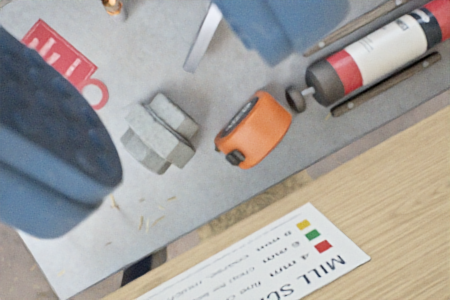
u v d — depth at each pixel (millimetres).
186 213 574
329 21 53
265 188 580
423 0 571
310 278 356
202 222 577
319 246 393
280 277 378
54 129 54
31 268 1428
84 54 539
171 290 457
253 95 557
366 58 528
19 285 1430
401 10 570
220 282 422
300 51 56
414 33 530
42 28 529
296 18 51
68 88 65
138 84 549
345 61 530
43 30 530
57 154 52
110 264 572
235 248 472
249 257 439
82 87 541
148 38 544
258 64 560
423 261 310
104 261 571
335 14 53
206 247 517
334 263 358
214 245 511
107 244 567
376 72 535
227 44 554
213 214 577
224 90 560
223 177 573
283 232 451
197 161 567
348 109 566
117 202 563
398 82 568
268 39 52
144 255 575
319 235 410
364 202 429
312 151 580
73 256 566
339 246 377
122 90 548
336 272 346
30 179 52
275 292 362
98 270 571
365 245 363
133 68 546
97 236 566
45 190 53
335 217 430
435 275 292
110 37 540
